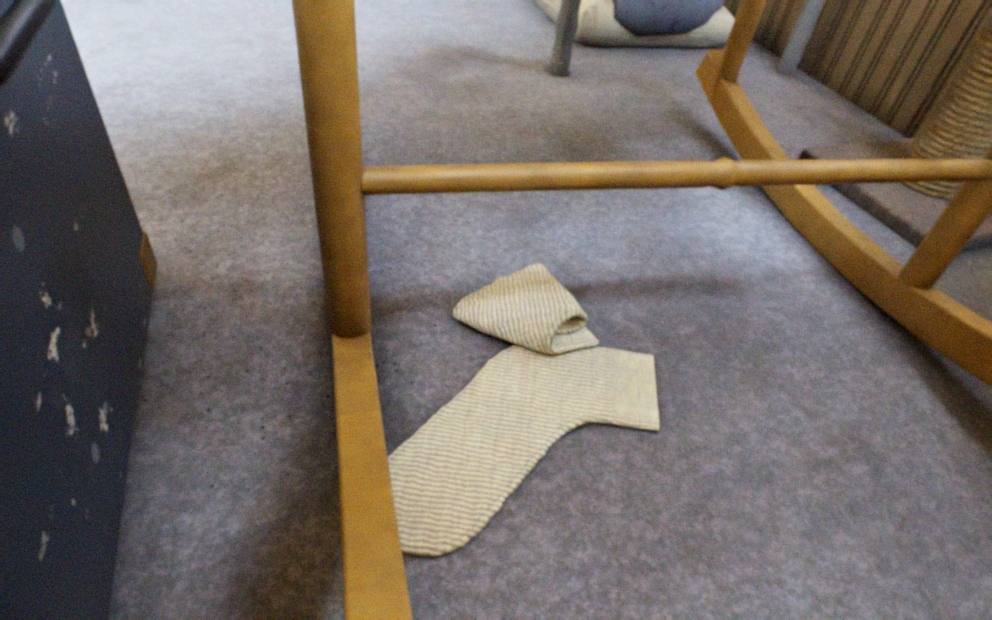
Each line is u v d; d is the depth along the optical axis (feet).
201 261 1.827
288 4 3.589
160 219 1.951
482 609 1.186
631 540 1.333
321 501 1.310
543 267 1.871
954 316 1.790
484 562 1.256
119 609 1.103
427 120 2.694
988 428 1.721
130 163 2.164
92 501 1.028
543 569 1.261
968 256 2.415
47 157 1.039
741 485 1.475
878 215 2.522
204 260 1.832
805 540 1.386
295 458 1.378
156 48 2.911
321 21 0.956
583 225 2.228
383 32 3.433
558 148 2.651
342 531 0.963
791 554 1.355
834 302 2.073
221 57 2.922
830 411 1.694
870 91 3.416
